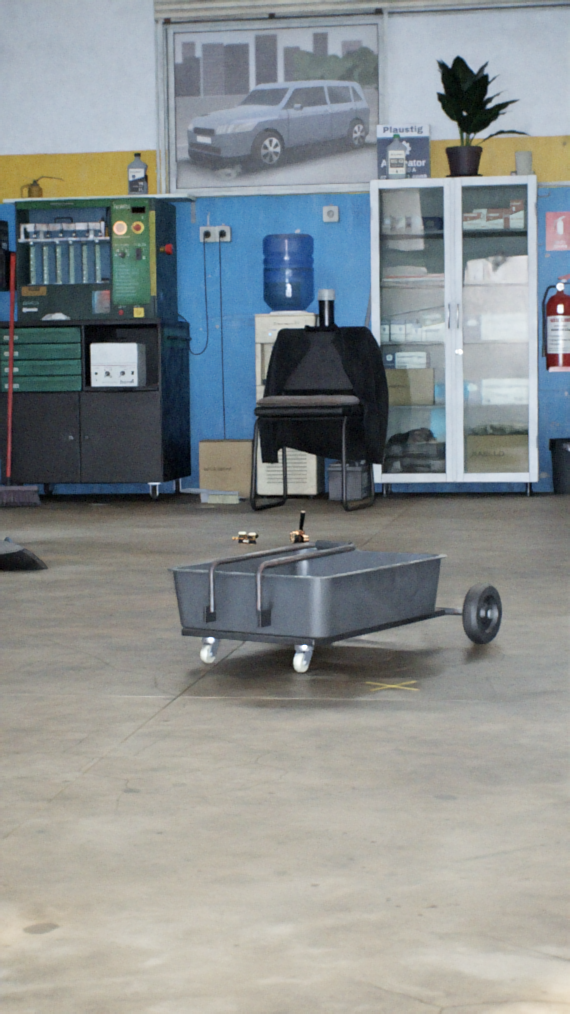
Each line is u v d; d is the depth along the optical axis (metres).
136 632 4.344
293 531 6.689
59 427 9.111
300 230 9.636
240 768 2.797
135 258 9.154
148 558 6.180
